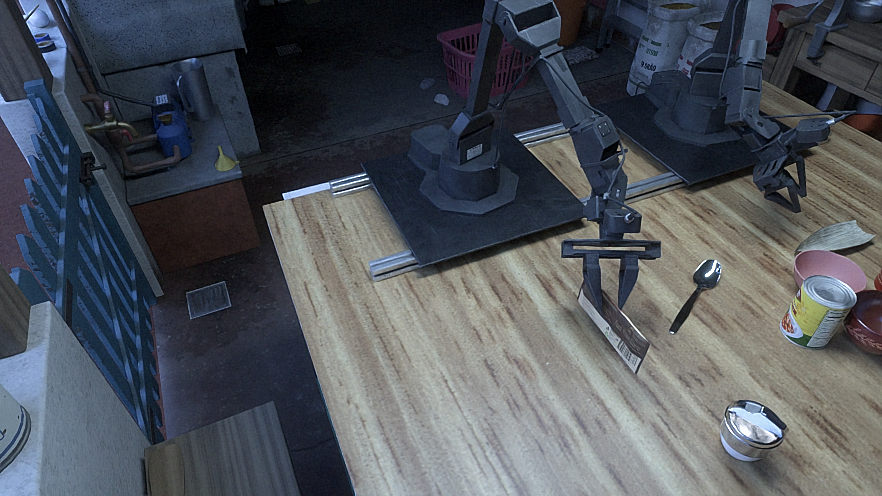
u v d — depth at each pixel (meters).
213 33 2.486
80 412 1.023
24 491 0.787
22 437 0.837
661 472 0.813
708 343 0.978
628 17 3.721
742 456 0.796
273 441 1.274
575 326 1.012
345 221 1.239
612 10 3.838
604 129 0.896
